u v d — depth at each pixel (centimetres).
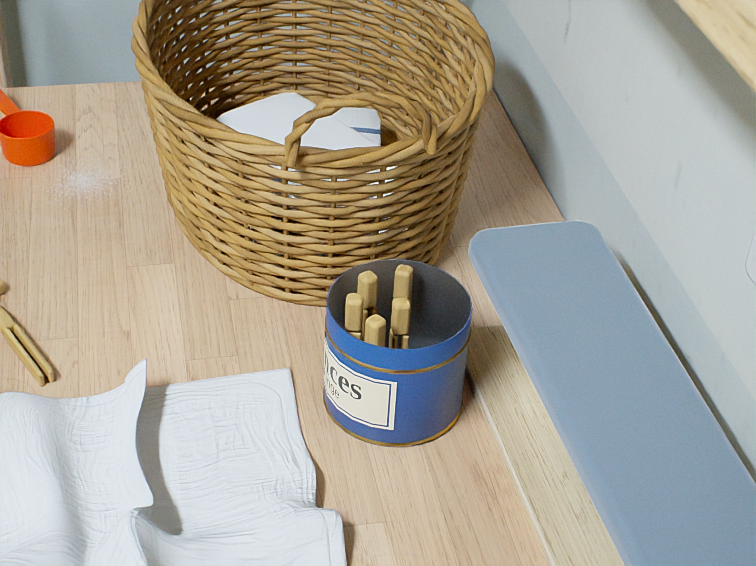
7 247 111.1
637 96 99.9
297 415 95.4
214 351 101.3
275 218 110.0
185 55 122.2
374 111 123.7
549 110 121.3
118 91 134.1
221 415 94.8
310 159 94.4
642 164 100.1
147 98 108.2
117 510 86.2
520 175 124.4
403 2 123.4
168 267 109.9
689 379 85.0
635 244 102.9
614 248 107.6
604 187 108.7
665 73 94.3
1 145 121.4
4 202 116.6
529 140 128.3
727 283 87.1
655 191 98.0
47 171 121.1
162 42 116.7
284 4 128.7
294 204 98.0
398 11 124.3
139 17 111.1
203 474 90.0
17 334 100.6
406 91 126.2
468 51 115.0
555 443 92.9
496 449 93.8
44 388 96.9
